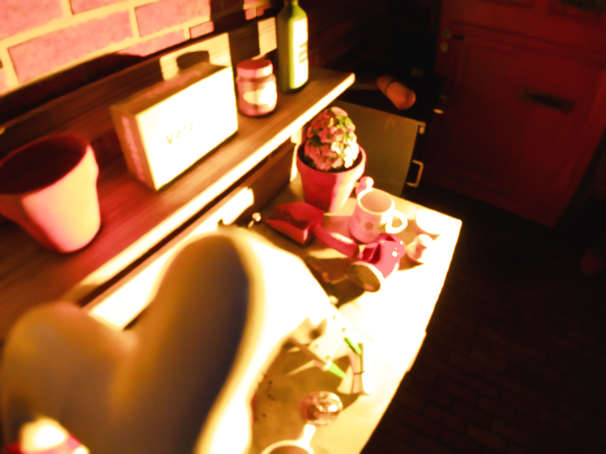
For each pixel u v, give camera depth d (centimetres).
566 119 113.7
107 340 16.8
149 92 44.6
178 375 12.3
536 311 102.1
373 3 128.0
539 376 77.9
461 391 88.3
